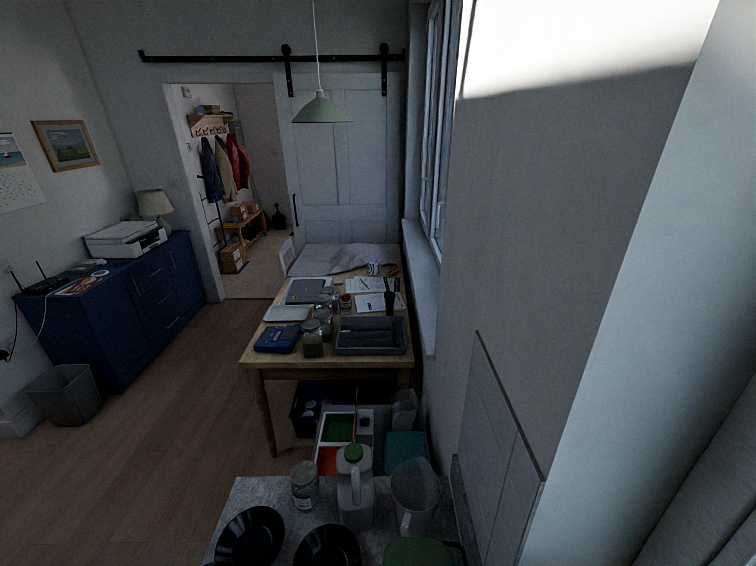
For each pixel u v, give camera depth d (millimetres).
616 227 287
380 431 1392
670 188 253
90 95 2640
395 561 617
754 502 336
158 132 2839
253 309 3455
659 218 263
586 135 329
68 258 2438
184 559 1533
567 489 421
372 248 2621
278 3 2442
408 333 1786
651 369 332
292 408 2052
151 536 1618
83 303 2097
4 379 2039
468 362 782
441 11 1782
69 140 2443
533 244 442
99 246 2518
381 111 2701
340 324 1803
